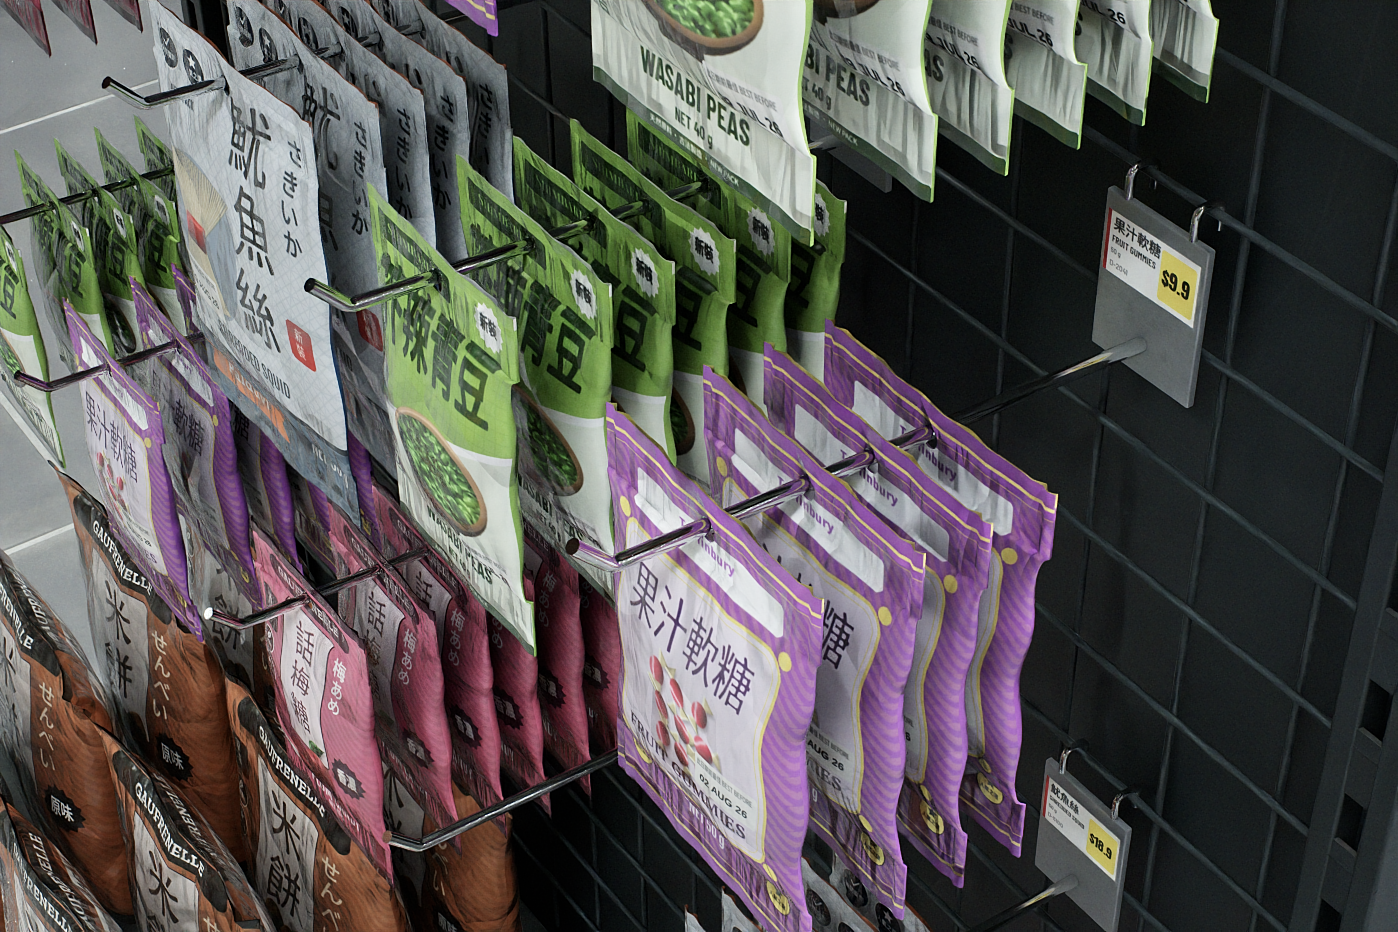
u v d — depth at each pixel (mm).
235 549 1213
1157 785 887
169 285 1297
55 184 2402
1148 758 885
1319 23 674
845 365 748
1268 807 834
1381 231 685
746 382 843
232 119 882
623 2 593
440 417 796
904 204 881
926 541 700
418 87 892
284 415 951
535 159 821
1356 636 735
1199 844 878
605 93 1016
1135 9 607
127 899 1471
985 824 784
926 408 717
